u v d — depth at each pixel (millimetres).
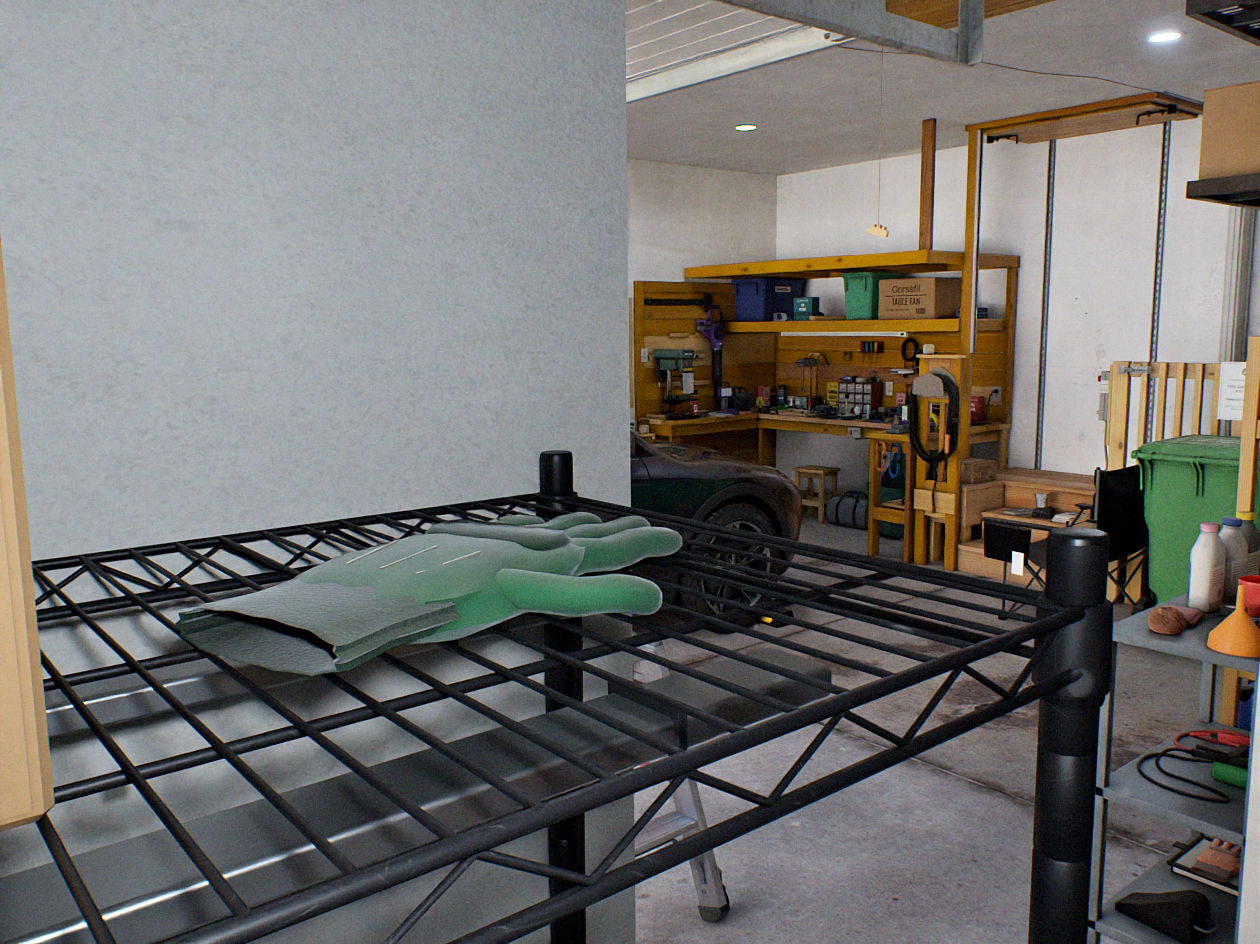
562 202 761
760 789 3725
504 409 747
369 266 670
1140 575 6029
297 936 685
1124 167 7022
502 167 726
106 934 207
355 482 679
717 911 2858
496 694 768
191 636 386
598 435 805
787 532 5828
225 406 620
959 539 7014
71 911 286
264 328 630
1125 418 5913
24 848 574
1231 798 2545
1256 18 2721
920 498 7050
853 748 4074
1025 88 5996
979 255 7327
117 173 569
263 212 623
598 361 798
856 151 8135
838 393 8926
